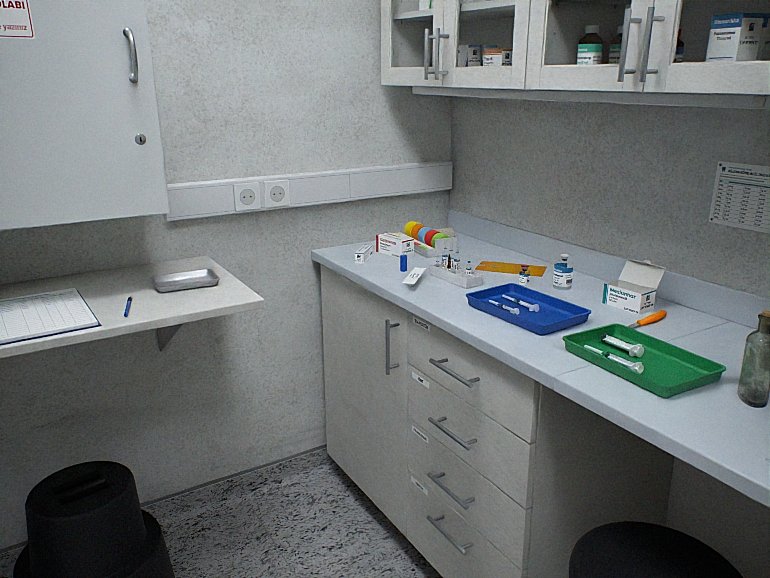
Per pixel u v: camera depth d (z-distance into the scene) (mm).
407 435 1943
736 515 1656
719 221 1616
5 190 1494
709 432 1128
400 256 2016
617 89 1411
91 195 1587
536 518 1541
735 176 1565
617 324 1519
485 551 1685
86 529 1724
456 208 2523
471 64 1984
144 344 2082
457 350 1643
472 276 1872
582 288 1862
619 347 1438
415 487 1948
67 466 2061
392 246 2179
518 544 1560
